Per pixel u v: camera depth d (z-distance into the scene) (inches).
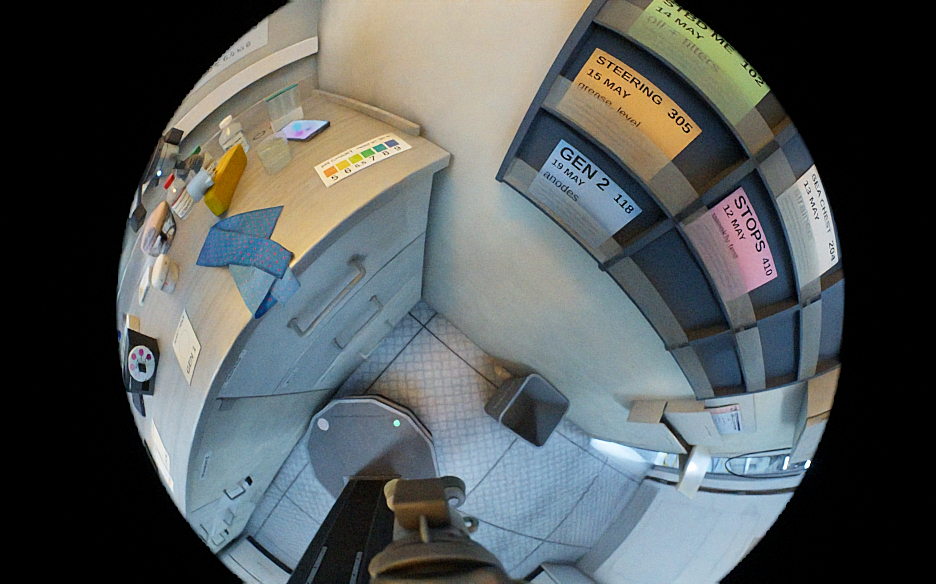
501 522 34.97
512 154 9.88
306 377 18.63
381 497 19.60
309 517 23.26
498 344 36.70
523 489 38.82
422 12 3.61
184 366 3.92
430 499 3.63
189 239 5.30
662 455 50.35
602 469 44.34
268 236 7.80
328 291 13.99
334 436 25.46
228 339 5.99
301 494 25.20
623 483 44.36
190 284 5.16
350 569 5.86
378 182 10.40
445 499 3.69
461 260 24.07
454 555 2.14
